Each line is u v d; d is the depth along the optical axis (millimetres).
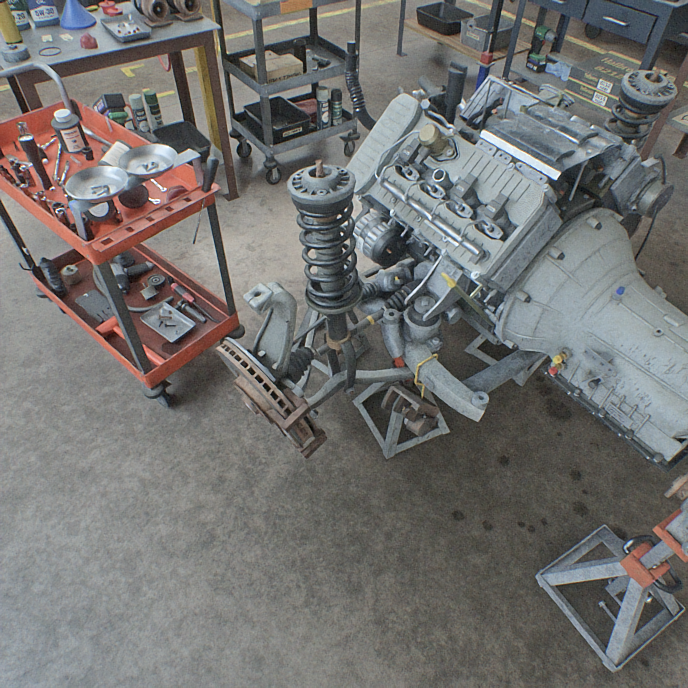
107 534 1712
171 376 2136
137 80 3941
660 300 1298
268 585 1617
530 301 1342
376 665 1482
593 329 1323
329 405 2055
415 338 1585
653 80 1546
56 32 2241
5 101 3688
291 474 1861
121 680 1450
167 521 1743
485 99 1415
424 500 1804
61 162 1793
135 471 1859
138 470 1862
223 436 1957
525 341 1449
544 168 1232
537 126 1338
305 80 2708
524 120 1358
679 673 1480
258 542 1702
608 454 1931
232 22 4760
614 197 1406
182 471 1862
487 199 1238
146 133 2712
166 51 2271
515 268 1267
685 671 1483
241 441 1944
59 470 1858
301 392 1429
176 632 1529
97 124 1920
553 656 1503
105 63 2165
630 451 1941
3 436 1944
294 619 1556
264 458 1900
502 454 1925
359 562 1666
